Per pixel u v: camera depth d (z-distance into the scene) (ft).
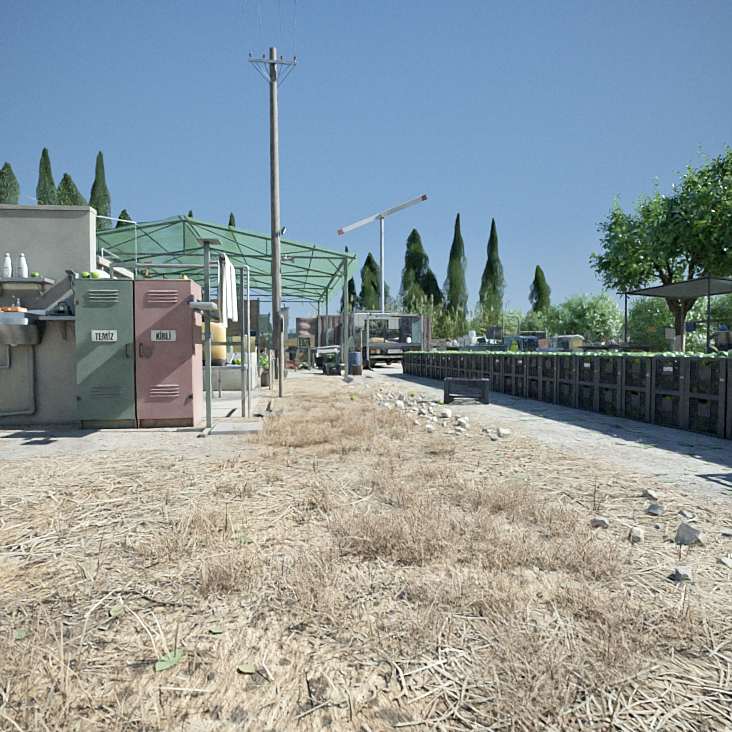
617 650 2.906
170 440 10.890
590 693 2.744
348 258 38.859
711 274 45.124
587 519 5.198
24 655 3.100
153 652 3.180
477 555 4.591
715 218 36.886
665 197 45.528
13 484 7.233
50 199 55.770
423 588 3.934
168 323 12.601
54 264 13.145
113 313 12.368
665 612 3.415
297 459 8.762
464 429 12.343
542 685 2.734
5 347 13.014
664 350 66.109
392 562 4.594
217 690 2.820
